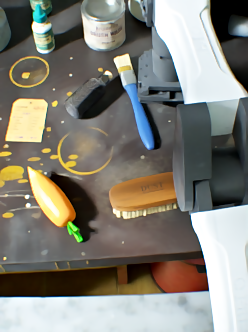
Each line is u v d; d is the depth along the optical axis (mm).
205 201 509
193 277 1370
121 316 682
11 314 685
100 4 904
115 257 743
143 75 773
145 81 768
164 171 813
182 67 541
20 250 749
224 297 502
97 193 795
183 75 541
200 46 535
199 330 670
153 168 816
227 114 509
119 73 905
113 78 911
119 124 860
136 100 870
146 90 760
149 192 751
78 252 746
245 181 515
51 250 749
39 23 883
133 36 964
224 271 505
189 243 750
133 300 694
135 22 983
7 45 961
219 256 507
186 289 1478
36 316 683
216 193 517
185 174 501
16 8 1015
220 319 505
